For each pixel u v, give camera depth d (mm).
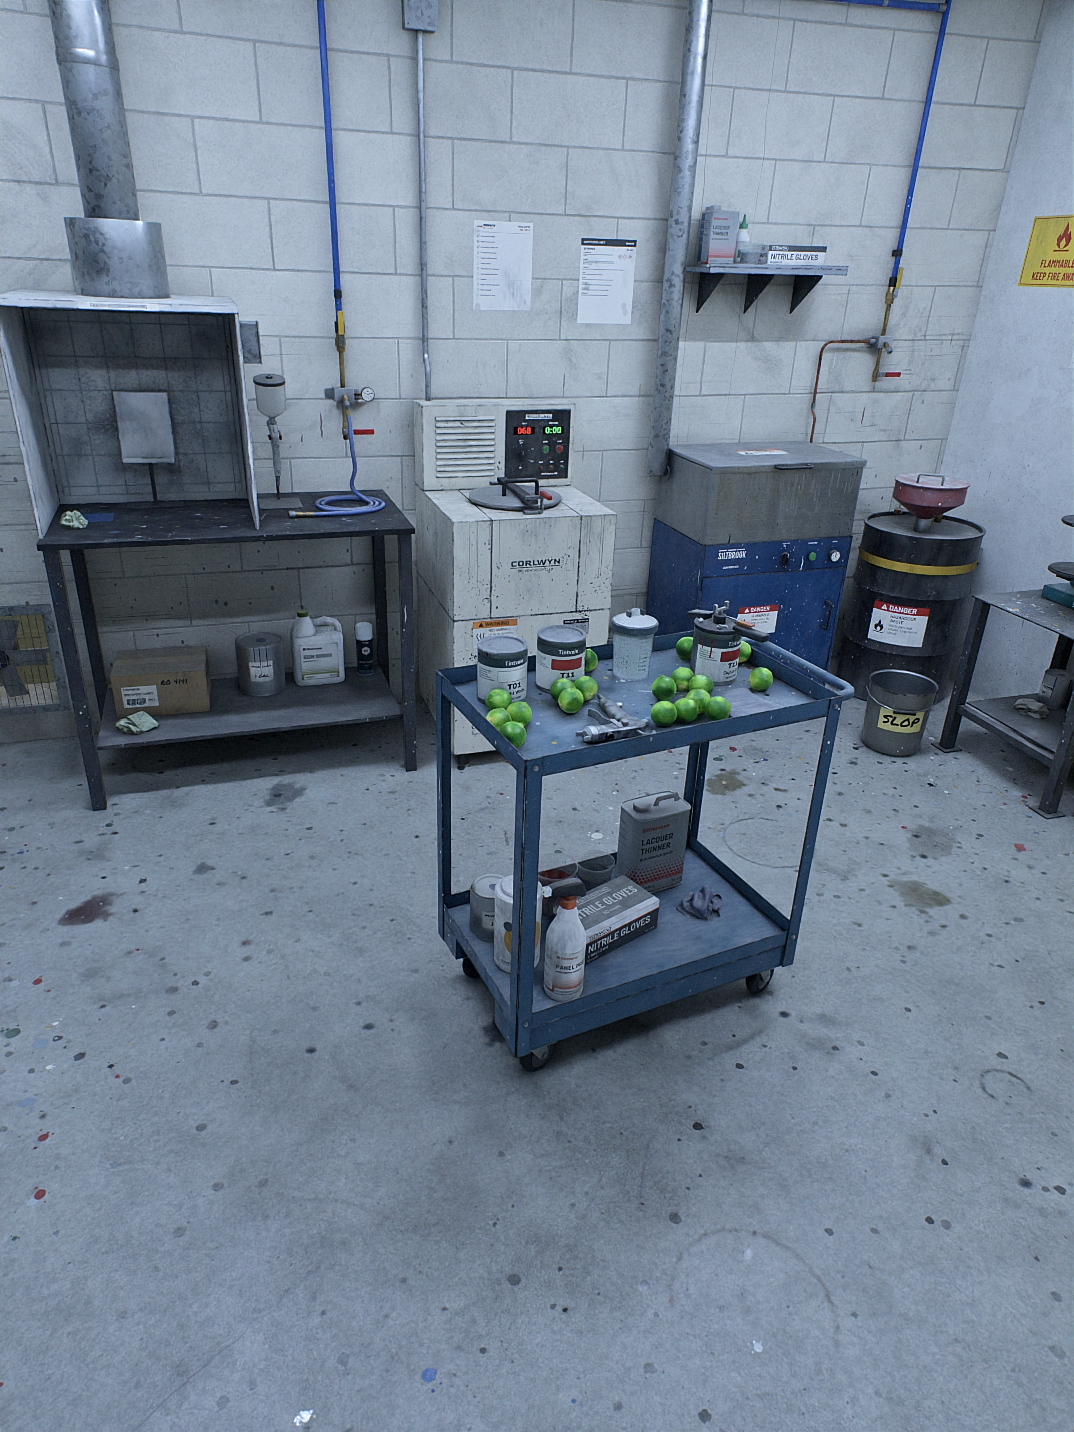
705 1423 1563
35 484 2796
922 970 2567
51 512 3011
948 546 3800
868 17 3444
